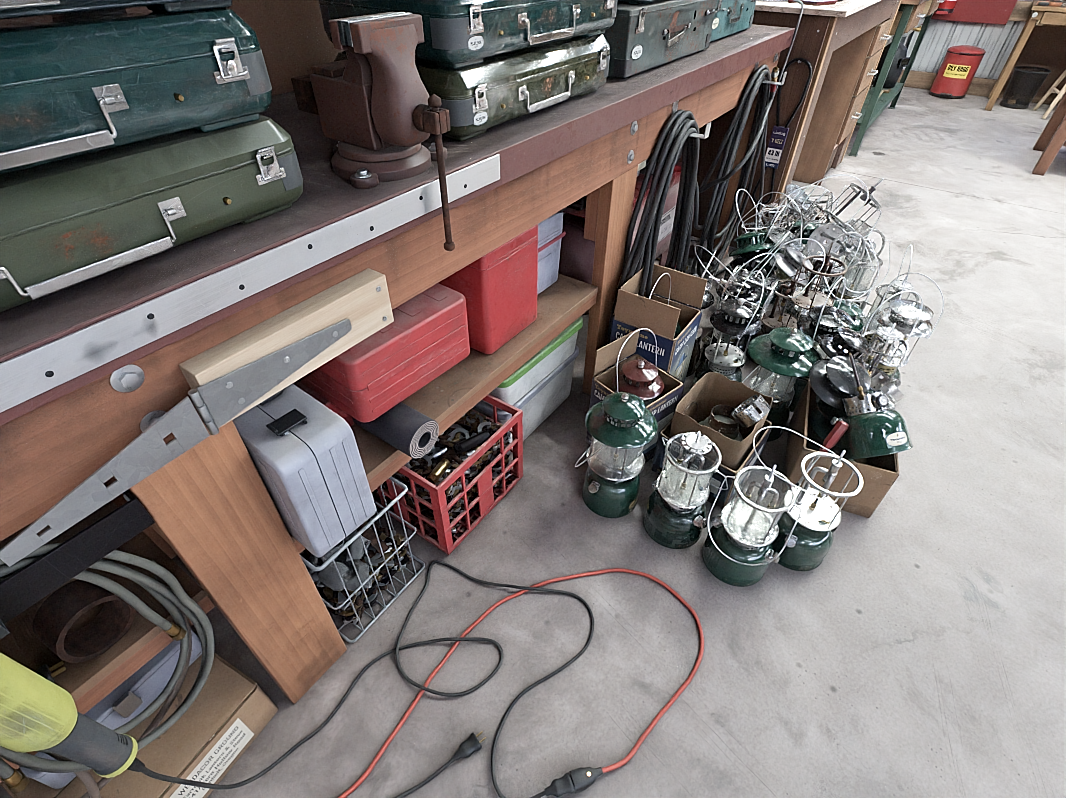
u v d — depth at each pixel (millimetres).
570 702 1136
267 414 838
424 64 927
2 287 510
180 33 554
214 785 913
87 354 539
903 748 1076
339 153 836
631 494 1449
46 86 485
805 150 3320
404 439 1040
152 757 941
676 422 1473
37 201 511
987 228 2919
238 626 906
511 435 1605
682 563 1384
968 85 5024
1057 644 1233
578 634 1244
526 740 1083
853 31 2407
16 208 500
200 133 622
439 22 834
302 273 708
